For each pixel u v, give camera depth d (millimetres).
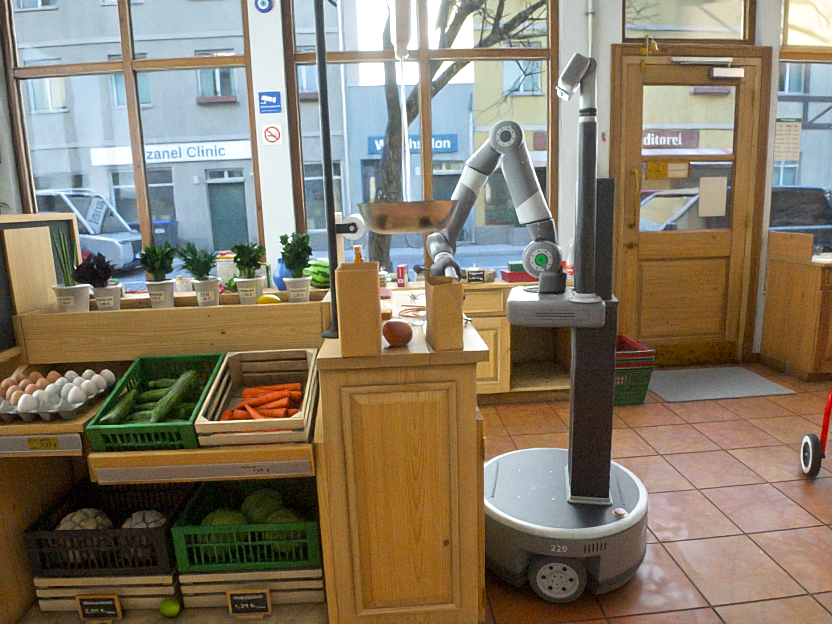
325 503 1344
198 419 1267
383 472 1328
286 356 1551
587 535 1566
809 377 3466
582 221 1498
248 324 1575
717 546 1870
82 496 1719
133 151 3498
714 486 2269
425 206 1258
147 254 1628
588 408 1666
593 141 1452
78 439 1257
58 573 1453
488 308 3195
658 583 1703
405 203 1252
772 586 1651
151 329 1562
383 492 1339
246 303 1683
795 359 3567
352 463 1323
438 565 1388
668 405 3195
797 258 3496
